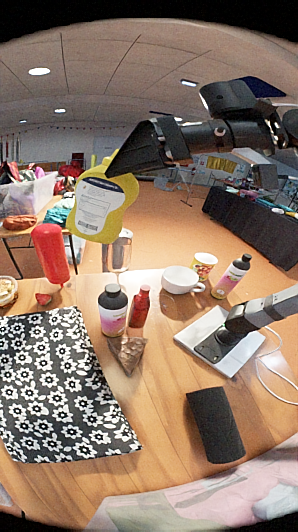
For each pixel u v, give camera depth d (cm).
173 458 17.9
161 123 12.6
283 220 185.2
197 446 20.7
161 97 164.3
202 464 16.0
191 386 34.1
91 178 21.7
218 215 293.5
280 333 131.3
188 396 28.7
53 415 21.6
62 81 77.6
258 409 28.2
